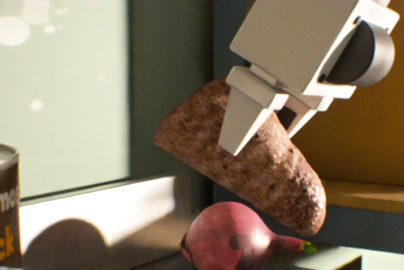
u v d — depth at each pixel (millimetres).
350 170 949
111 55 823
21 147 735
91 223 764
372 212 856
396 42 905
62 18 764
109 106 826
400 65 906
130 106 852
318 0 502
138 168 870
